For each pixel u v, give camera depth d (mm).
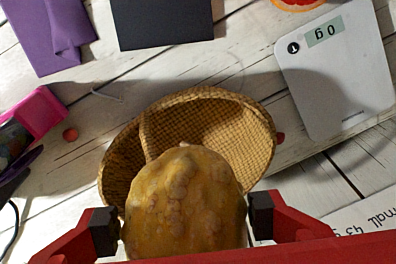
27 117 388
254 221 138
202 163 146
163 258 96
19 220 563
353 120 505
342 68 465
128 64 459
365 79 475
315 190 517
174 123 496
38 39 432
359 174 498
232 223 130
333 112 496
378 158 506
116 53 451
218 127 505
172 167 139
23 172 498
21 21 420
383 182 461
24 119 381
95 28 433
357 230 386
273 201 134
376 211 395
